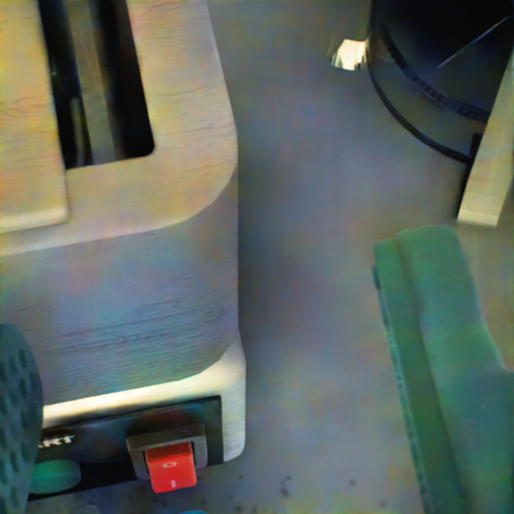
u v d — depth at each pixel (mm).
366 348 336
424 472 110
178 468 278
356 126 372
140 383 241
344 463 320
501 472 106
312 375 331
